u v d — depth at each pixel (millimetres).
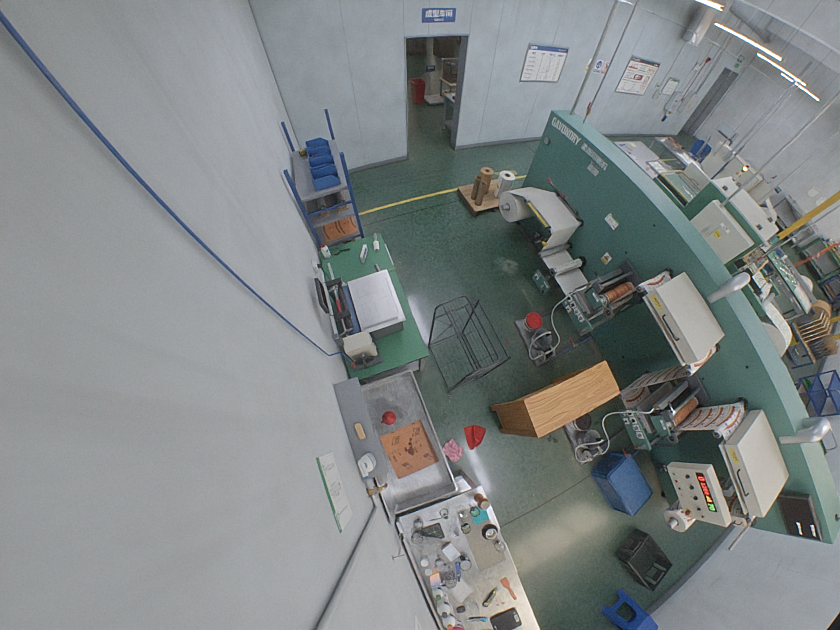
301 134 3318
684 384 1664
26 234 150
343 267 2514
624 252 2103
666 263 1698
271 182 1459
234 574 286
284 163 2034
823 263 3220
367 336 1838
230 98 952
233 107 981
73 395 181
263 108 1627
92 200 254
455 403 2696
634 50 3103
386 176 4237
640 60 3298
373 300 2066
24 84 119
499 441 2508
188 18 555
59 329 183
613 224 2122
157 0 371
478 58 3031
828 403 1744
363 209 3895
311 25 2095
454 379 2807
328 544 630
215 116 770
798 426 820
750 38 1364
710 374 1470
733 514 979
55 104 171
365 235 3667
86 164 240
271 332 898
